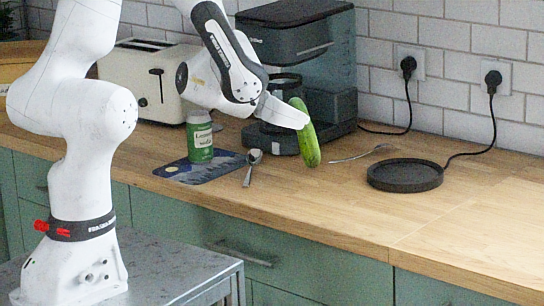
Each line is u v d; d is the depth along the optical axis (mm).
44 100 1990
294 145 2774
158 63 2982
